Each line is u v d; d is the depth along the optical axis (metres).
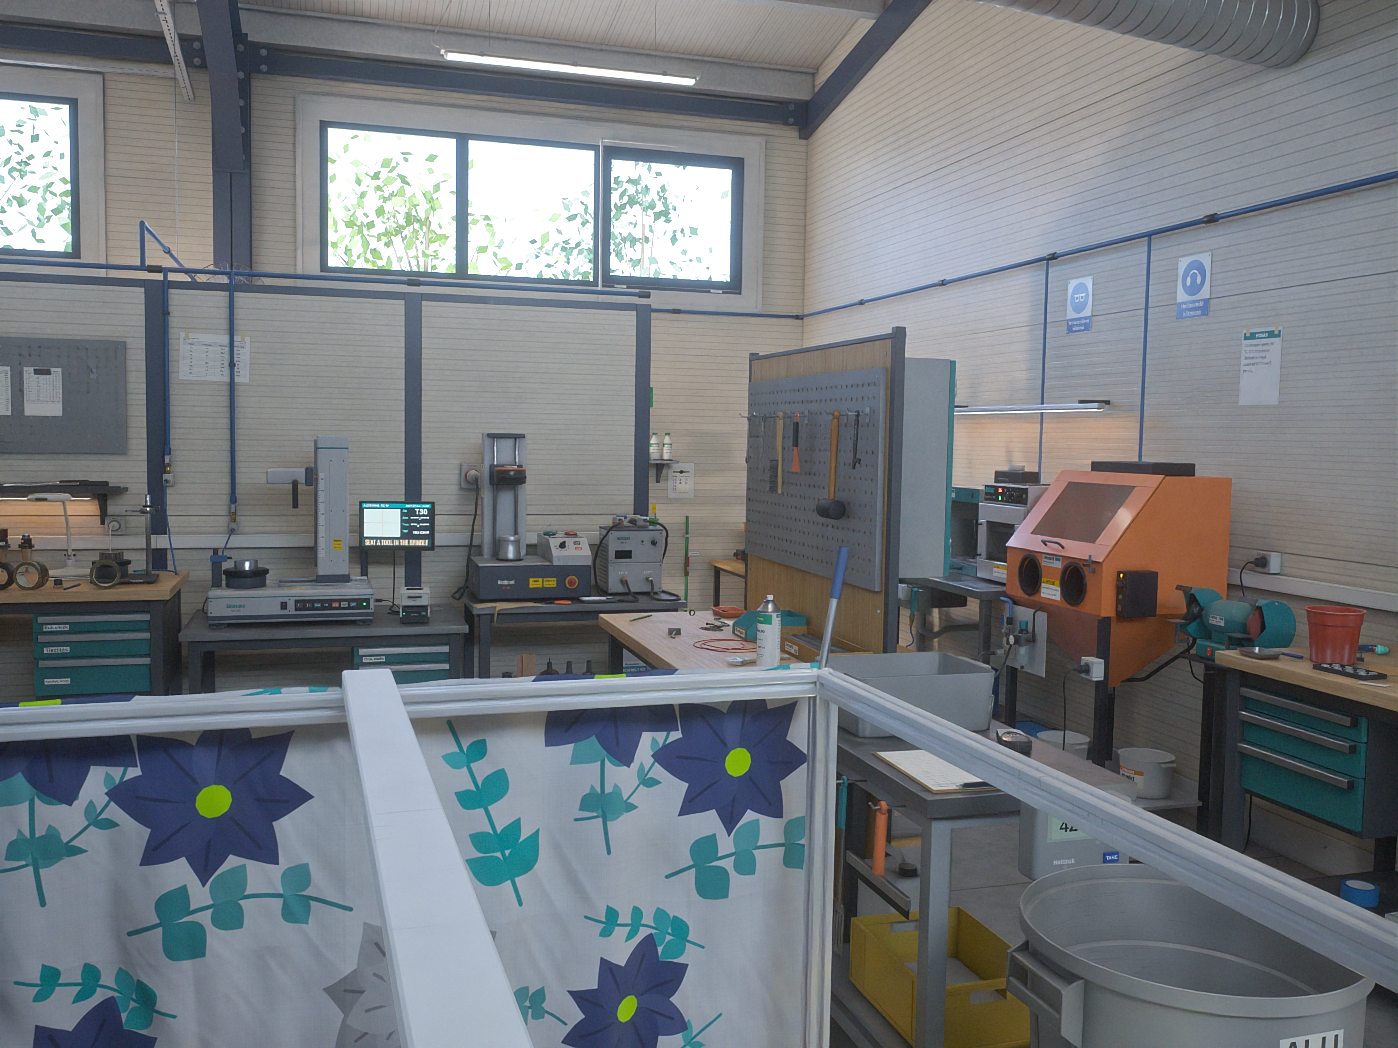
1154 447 5.254
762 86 8.808
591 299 8.634
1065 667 5.899
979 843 4.613
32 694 5.345
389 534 5.344
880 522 3.339
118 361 5.332
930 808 2.427
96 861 0.896
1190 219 5.028
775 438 4.092
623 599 5.324
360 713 0.777
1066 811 0.691
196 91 7.804
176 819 0.897
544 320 5.888
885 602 3.326
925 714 0.872
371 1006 0.951
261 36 7.798
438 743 0.965
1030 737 2.945
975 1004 2.613
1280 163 4.552
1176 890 2.304
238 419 5.511
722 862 1.042
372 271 8.211
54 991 0.884
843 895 3.608
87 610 4.715
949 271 6.985
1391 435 4.080
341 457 5.148
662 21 8.104
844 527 3.545
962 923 3.013
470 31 8.109
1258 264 4.662
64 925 0.886
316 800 0.935
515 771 0.982
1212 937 2.281
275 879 0.931
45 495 4.834
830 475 3.524
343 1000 0.944
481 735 0.974
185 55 7.634
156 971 0.899
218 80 7.153
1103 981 1.865
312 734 0.932
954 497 5.852
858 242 8.184
